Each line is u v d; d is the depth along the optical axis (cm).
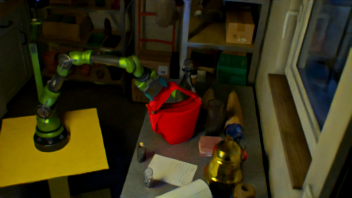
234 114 184.3
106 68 383.1
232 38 220.9
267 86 189.2
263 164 167.5
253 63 222.0
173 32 340.7
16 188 253.8
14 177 161.3
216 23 249.0
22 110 332.2
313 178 104.5
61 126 178.3
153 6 359.2
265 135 180.6
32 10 192.3
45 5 189.3
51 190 194.6
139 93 349.8
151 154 168.4
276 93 160.4
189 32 232.4
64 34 340.9
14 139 183.0
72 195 249.9
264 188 154.6
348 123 81.6
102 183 262.7
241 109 205.0
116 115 334.5
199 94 215.9
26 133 187.5
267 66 195.4
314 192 102.4
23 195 249.0
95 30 366.8
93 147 181.5
